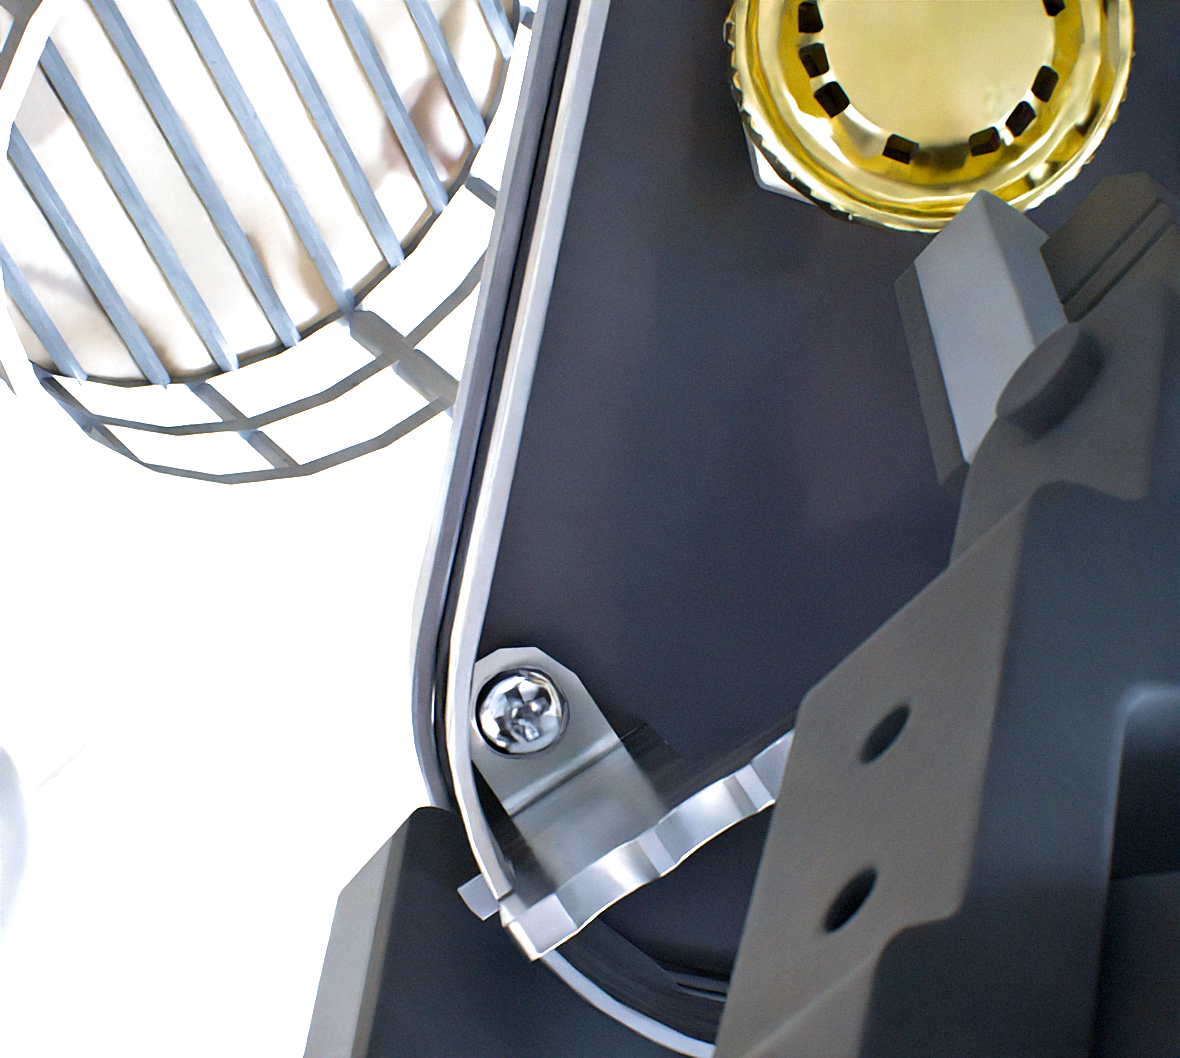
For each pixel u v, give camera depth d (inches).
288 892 17.39
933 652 4.36
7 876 12.52
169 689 16.16
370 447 14.81
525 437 7.93
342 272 15.48
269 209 15.04
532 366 6.60
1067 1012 3.70
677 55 7.93
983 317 6.18
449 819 7.49
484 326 7.75
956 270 6.57
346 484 16.17
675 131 7.94
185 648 16.09
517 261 7.77
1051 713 4.11
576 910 6.29
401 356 15.23
